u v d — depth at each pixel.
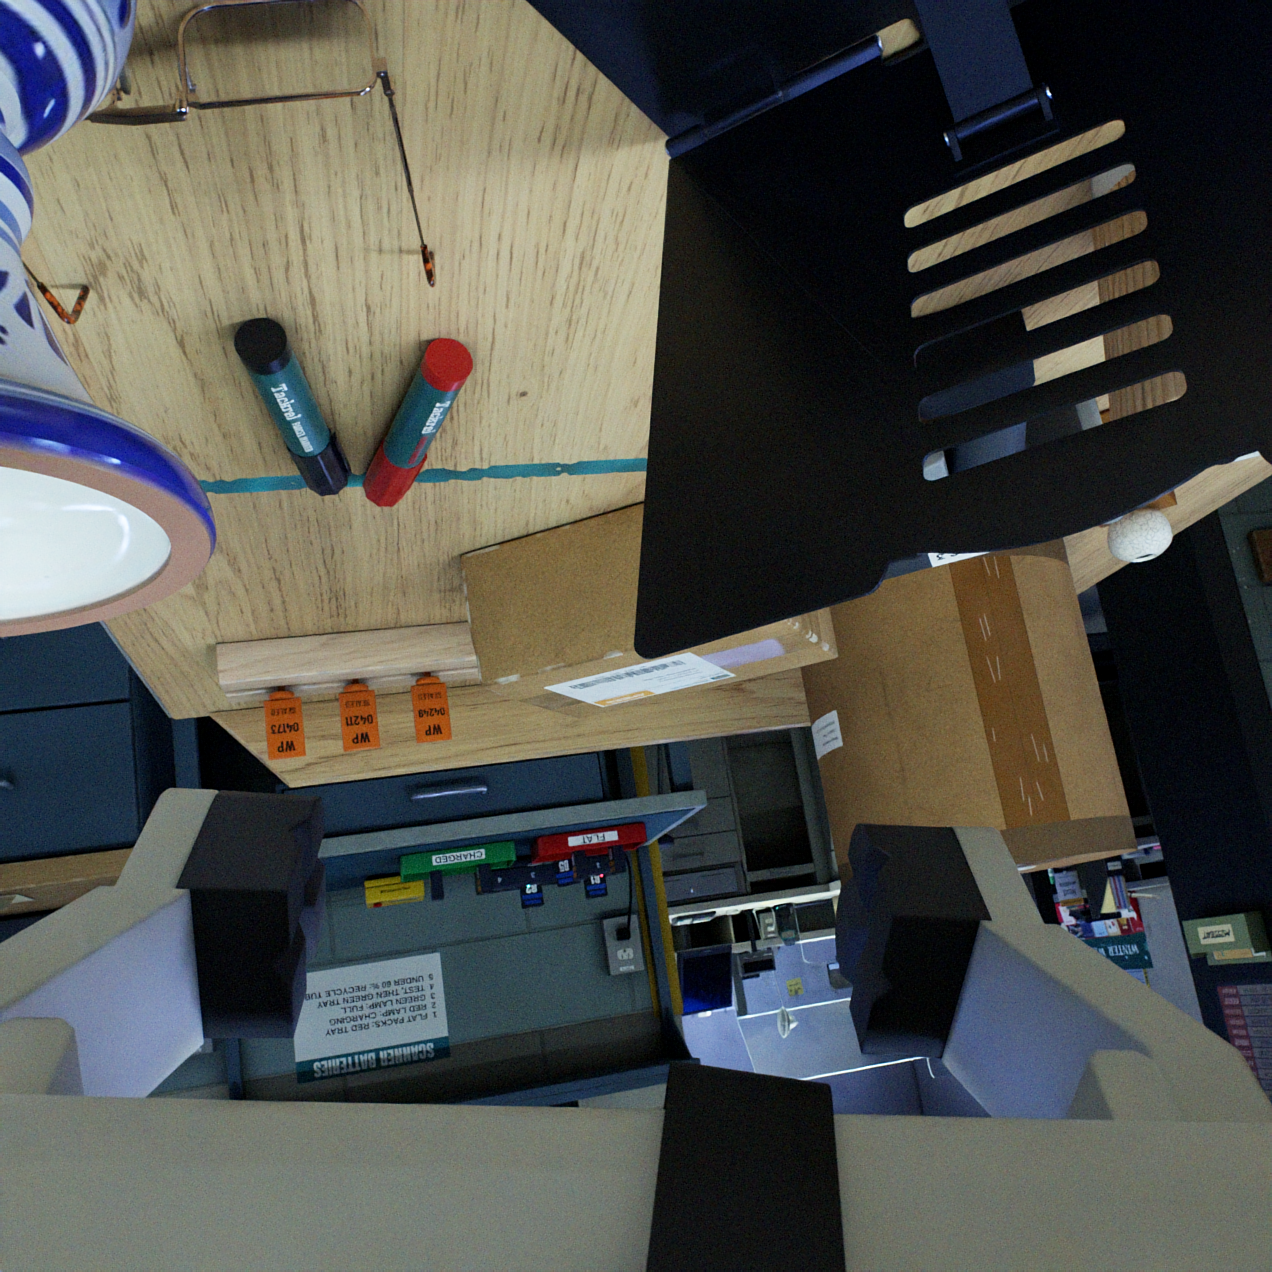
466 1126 0.082
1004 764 0.882
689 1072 0.087
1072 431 0.690
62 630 2.041
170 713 1.077
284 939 0.116
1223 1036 3.579
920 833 0.131
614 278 0.522
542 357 0.577
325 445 0.592
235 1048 2.523
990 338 0.580
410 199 0.451
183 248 0.458
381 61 0.350
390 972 2.650
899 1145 0.084
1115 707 6.970
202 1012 0.119
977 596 0.910
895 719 0.909
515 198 0.460
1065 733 0.899
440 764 1.119
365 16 0.354
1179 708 3.627
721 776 5.762
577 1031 2.699
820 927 6.765
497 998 2.682
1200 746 3.553
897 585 0.922
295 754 0.928
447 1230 0.075
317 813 0.126
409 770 1.114
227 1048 2.520
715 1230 0.073
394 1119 0.082
